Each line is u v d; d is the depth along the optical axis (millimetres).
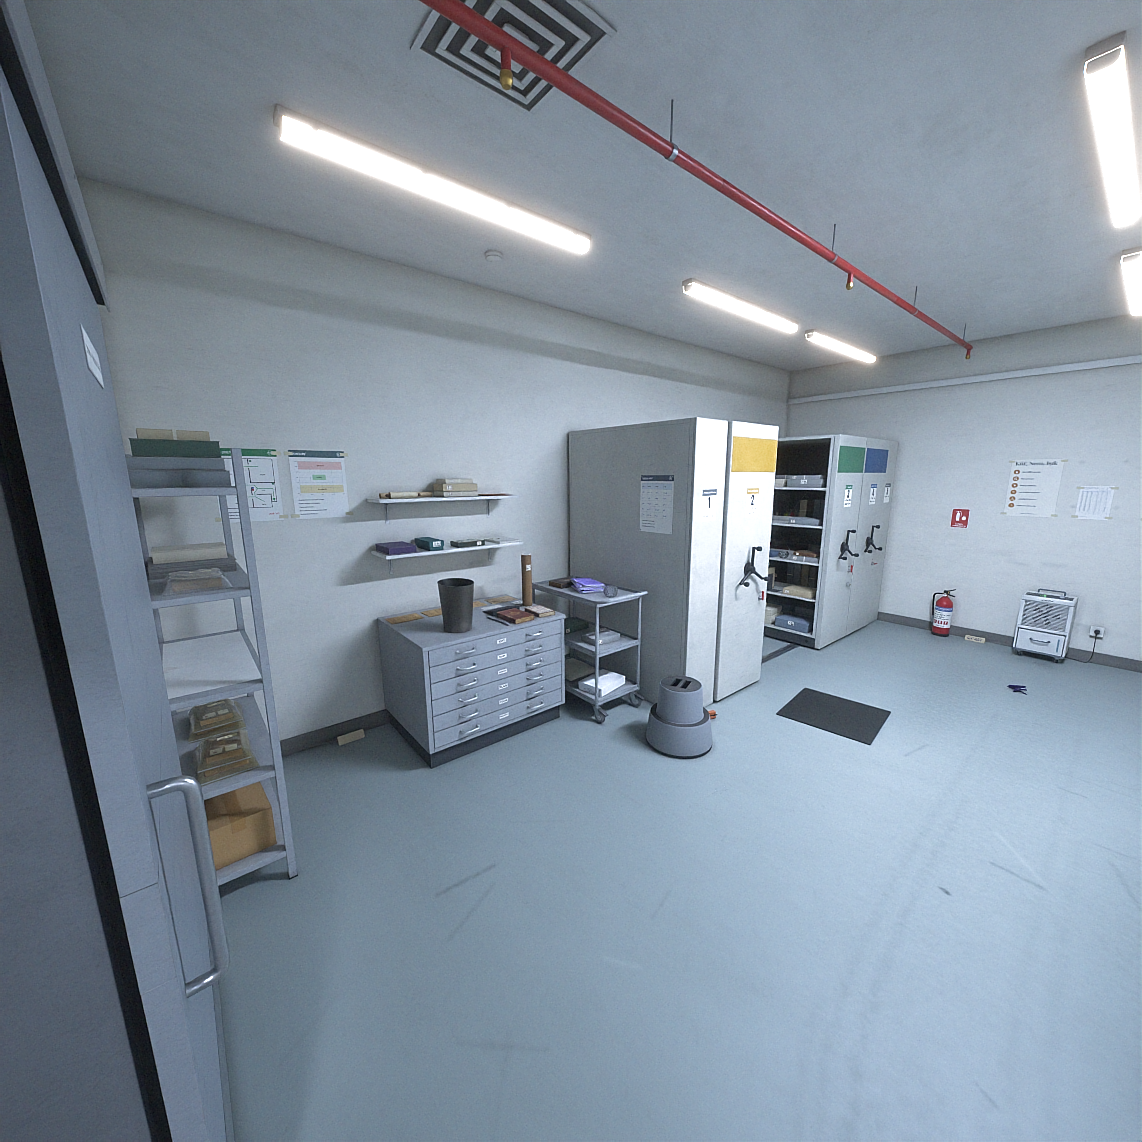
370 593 3188
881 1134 1261
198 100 1696
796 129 1848
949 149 1964
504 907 1929
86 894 652
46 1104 657
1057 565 4520
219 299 2483
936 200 2329
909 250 2847
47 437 546
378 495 3130
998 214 2456
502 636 2982
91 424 754
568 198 2302
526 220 2395
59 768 617
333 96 1680
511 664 3057
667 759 2931
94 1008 675
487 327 3445
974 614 5043
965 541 5024
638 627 3493
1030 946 1762
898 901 1950
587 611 4114
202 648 2278
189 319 2420
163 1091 714
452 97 1686
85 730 602
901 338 4681
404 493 3030
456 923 1860
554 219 2490
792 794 2606
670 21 1407
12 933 612
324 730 3115
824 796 2589
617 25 1419
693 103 1717
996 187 2225
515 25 1413
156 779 843
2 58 630
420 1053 1441
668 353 4680
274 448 2729
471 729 2935
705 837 2298
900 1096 1338
